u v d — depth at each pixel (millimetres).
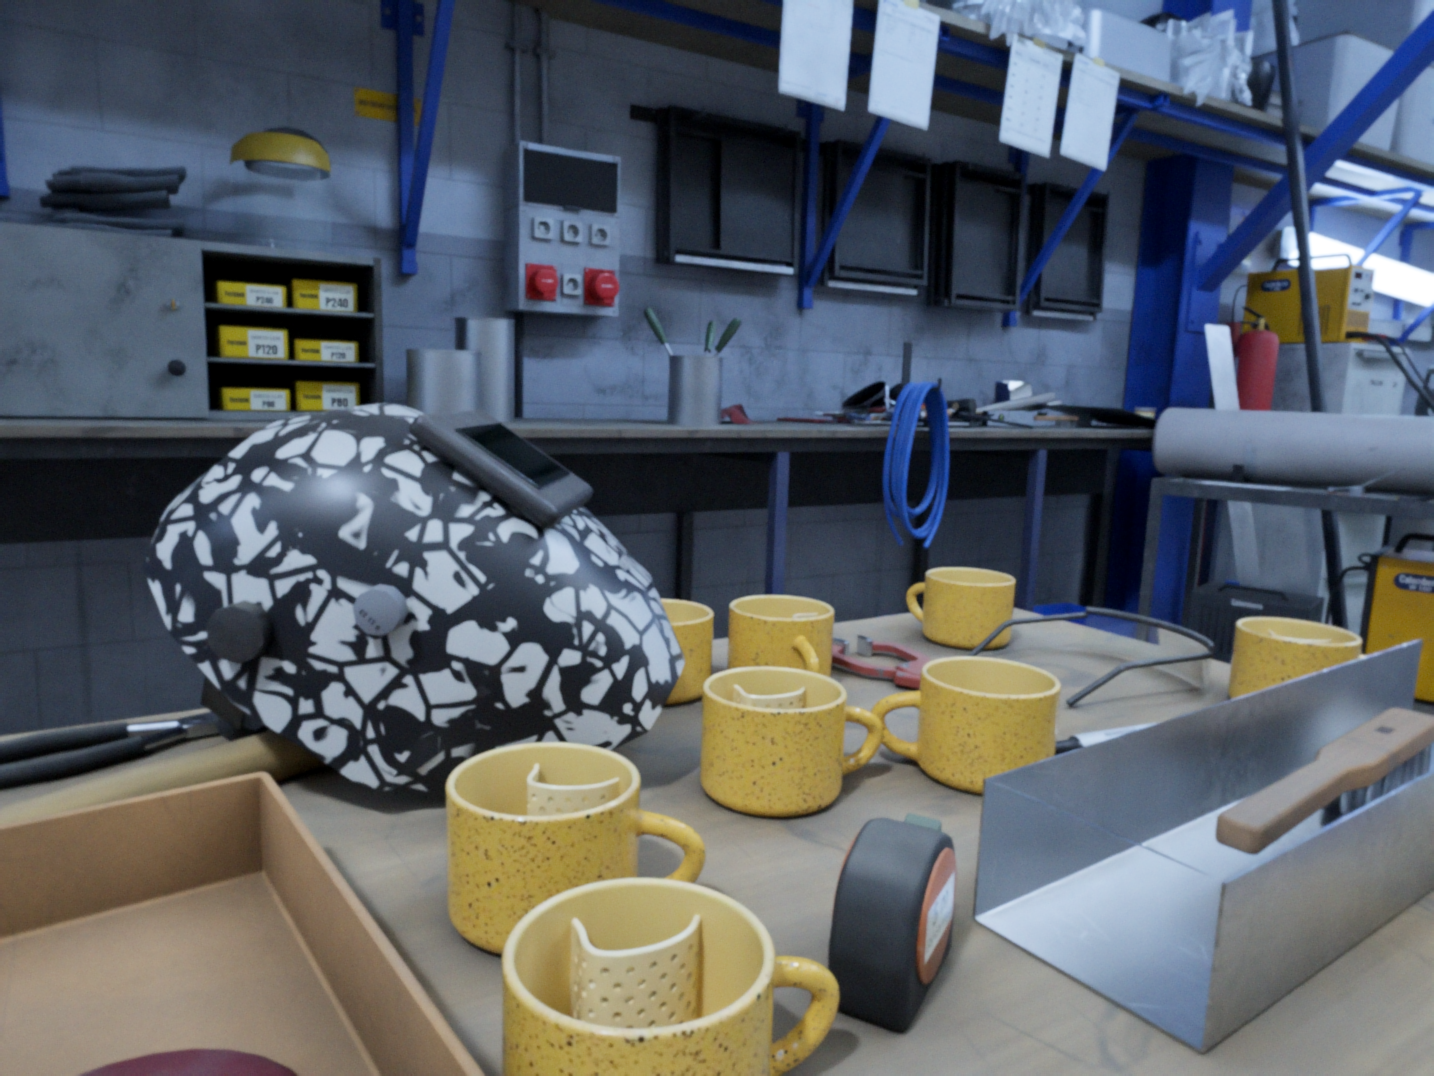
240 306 2084
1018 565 4015
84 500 2254
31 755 606
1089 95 2929
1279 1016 390
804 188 3175
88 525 2265
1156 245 4134
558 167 2655
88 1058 340
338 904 365
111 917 428
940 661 655
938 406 2739
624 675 557
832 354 3351
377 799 565
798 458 3316
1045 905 467
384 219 2525
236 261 2223
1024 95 2790
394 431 557
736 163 2968
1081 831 496
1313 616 2993
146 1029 356
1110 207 3985
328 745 526
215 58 2277
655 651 582
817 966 337
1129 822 523
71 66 2138
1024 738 585
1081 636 1006
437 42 2194
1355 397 3877
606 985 323
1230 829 477
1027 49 2770
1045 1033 375
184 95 2256
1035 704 584
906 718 735
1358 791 590
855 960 372
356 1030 356
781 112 3101
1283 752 624
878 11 2548
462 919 417
